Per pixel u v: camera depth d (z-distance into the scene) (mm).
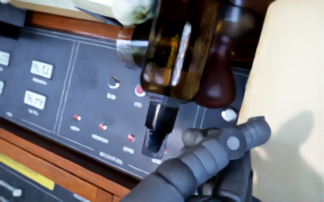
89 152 648
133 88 604
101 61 648
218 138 153
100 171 592
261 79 242
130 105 605
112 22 479
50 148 660
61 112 695
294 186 196
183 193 139
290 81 211
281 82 218
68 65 694
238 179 154
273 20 245
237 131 156
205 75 303
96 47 657
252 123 163
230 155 152
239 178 154
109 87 633
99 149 635
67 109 686
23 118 757
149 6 291
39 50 744
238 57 491
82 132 661
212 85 297
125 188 541
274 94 222
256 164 224
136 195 134
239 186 150
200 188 215
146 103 587
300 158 195
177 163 143
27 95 751
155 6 301
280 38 229
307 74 201
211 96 297
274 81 224
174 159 147
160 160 565
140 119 591
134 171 590
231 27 296
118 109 618
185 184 139
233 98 308
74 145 669
